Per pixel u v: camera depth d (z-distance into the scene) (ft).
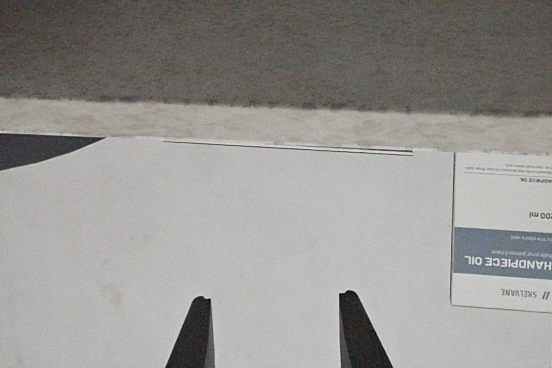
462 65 2.004
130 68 2.045
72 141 2.223
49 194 2.918
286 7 2.302
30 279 3.037
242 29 2.200
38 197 2.927
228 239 2.886
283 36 2.159
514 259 2.213
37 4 2.372
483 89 1.909
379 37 2.137
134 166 2.844
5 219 2.972
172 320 3.015
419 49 2.077
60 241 2.971
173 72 2.021
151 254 2.942
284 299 2.931
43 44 2.166
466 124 1.847
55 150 2.217
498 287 2.245
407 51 2.070
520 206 2.165
